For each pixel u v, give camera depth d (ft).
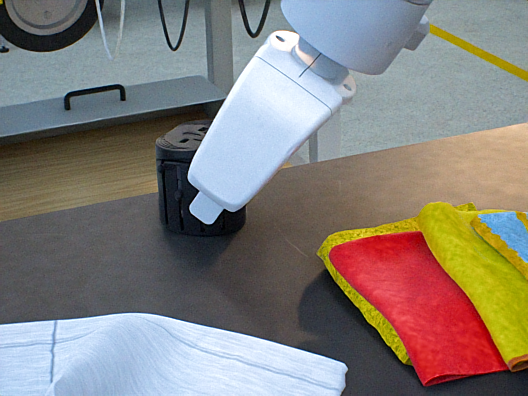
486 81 11.587
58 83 11.889
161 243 2.664
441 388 2.119
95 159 8.516
